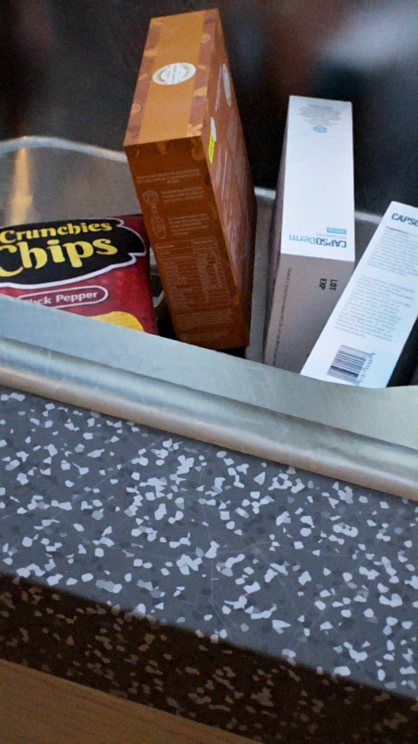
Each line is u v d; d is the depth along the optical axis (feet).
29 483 1.092
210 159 1.847
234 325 2.025
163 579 1.024
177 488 1.102
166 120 1.837
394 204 1.980
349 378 1.652
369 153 2.363
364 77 2.276
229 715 1.047
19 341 1.222
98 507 1.077
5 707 1.417
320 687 0.981
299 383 1.210
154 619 0.994
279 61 2.307
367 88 2.287
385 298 1.791
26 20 2.392
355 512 1.098
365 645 0.991
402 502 1.112
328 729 1.015
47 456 1.118
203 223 1.890
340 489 1.118
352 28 2.228
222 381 1.203
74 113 2.507
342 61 2.270
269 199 2.459
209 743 1.333
